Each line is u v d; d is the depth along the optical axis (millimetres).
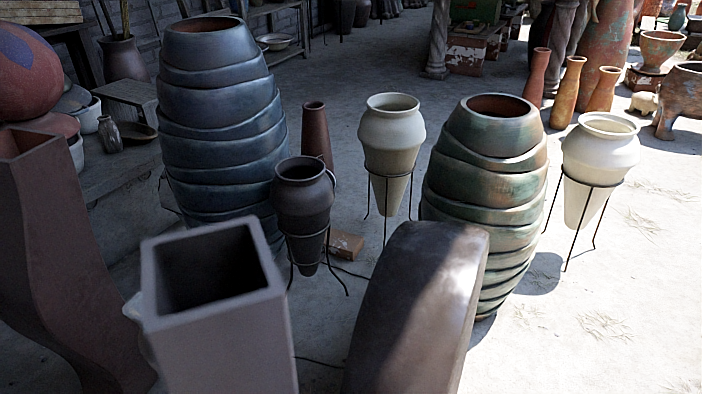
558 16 3174
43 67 1532
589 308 1686
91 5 2906
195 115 1383
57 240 1019
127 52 2719
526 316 1657
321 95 3543
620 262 1893
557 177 2468
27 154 919
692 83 2626
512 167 1245
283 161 1503
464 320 814
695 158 2622
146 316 413
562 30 3196
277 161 1575
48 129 1646
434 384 790
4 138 1022
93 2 2816
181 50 1337
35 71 1509
